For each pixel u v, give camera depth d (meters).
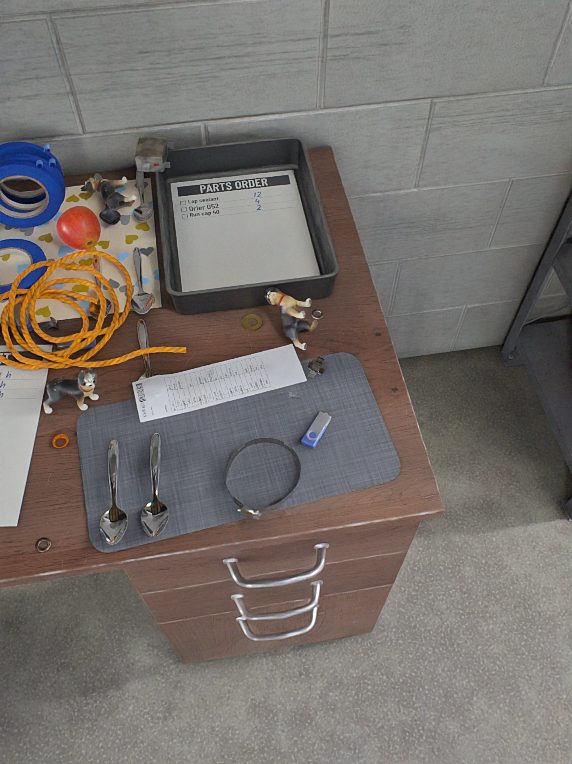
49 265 1.074
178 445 0.913
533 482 1.695
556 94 1.245
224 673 1.451
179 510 0.863
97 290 1.038
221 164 1.191
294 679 1.445
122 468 0.894
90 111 1.121
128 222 1.144
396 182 1.357
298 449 0.910
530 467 1.717
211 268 1.082
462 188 1.399
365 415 0.939
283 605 1.178
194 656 1.382
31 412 0.942
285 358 0.992
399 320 1.744
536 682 1.443
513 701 1.423
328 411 0.942
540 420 1.792
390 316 1.727
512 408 1.811
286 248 1.106
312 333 1.018
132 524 0.852
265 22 1.046
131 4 0.993
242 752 1.371
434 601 1.535
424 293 1.668
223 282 1.065
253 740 1.382
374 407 0.946
